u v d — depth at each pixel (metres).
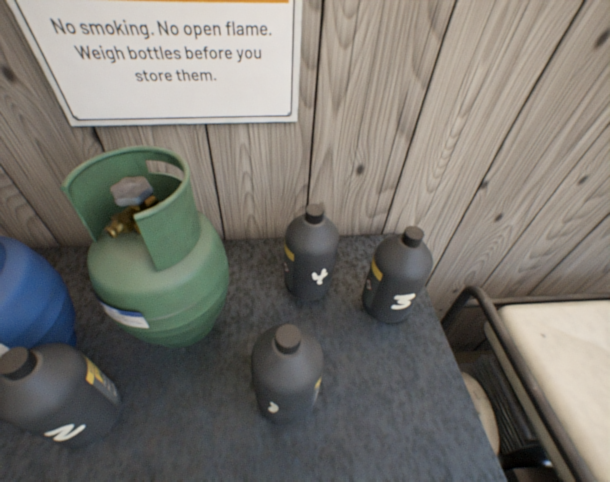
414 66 0.528
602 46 0.532
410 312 0.660
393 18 0.477
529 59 0.536
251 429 0.513
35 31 0.451
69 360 0.413
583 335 0.783
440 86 0.556
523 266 0.967
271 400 0.438
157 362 0.579
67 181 0.400
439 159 0.666
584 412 0.669
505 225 0.827
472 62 0.532
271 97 0.540
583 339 0.776
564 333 0.785
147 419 0.518
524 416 0.815
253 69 0.506
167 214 0.388
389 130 0.609
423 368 0.584
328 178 0.678
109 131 0.569
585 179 0.737
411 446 0.503
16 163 0.600
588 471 0.567
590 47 0.532
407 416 0.531
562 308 0.832
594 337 0.781
